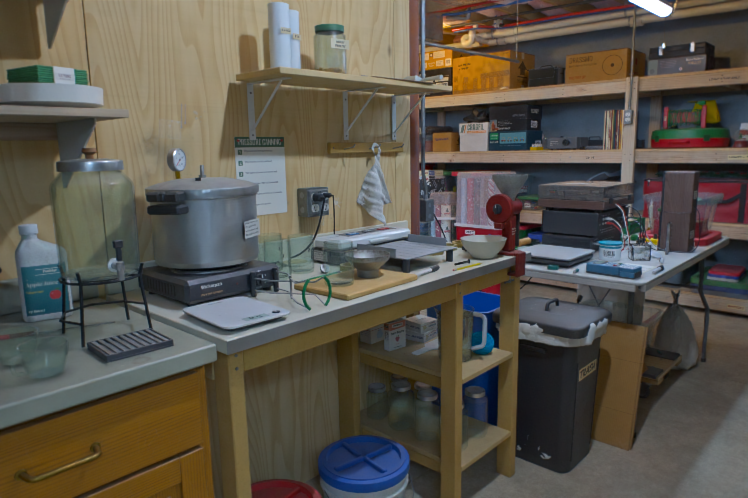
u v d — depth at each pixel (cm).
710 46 423.8
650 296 460.5
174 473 114.0
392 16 230.3
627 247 290.4
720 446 243.3
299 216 205.7
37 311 132.0
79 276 111.7
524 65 537.0
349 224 224.7
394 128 237.5
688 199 283.6
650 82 438.2
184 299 139.7
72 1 143.8
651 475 223.1
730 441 247.2
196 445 119.3
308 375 217.0
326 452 189.0
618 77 456.6
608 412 247.9
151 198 136.8
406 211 249.6
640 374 241.2
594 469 228.2
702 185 428.1
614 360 248.0
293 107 198.6
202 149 174.7
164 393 110.7
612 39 511.4
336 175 216.9
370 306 147.9
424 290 164.3
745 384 305.5
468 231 504.1
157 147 164.2
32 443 94.0
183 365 110.2
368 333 226.1
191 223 141.7
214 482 190.6
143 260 164.7
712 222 424.4
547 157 504.0
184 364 110.3
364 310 146.4
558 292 507.4
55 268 133.0
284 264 189.6
